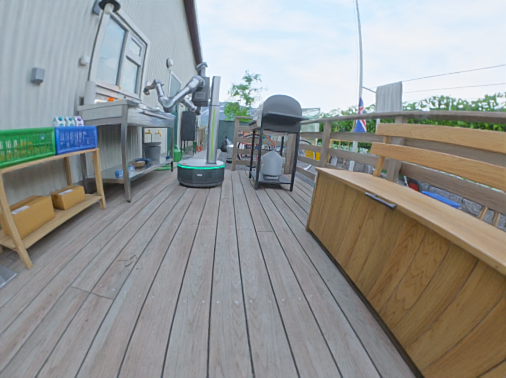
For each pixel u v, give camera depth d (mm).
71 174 1088
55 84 691
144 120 1452
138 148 2407
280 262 832
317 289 654
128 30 1352
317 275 740
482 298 128
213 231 1072
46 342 195
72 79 858
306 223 1279
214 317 504
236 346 406
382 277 480
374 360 303
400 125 790
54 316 286
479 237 204
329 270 772
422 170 780
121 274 601
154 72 2431
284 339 434
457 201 1446
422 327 256
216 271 735
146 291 555
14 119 433
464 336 131
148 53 1999
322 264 819
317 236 1007
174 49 3059
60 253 573
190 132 4684
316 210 1047
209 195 1707
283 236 1082
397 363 263
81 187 933
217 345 403
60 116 638
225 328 467
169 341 385
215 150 1928
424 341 228
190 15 3100
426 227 341
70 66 773
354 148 3545
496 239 178
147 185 1834
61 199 753
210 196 1682
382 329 409
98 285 503
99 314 387
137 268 660
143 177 2155
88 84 965
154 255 772
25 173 590
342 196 793
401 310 355
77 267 544
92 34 850
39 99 589
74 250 635
